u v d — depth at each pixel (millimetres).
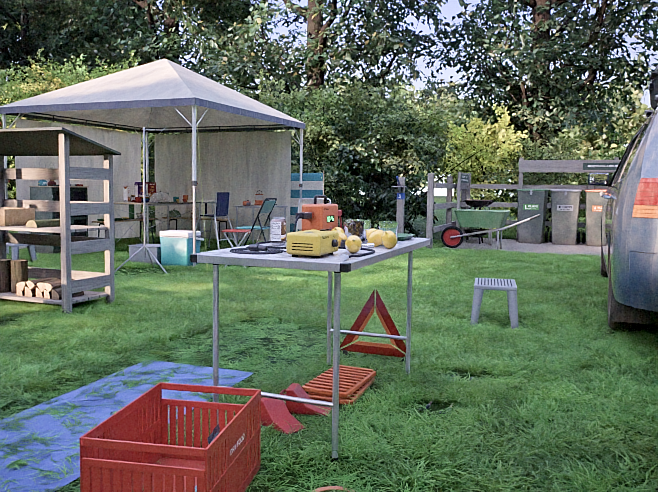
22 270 4924
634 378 3155
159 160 10829
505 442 2284
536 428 2453
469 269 7331
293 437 2336
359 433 2373
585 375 3170
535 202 11250
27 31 17829
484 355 3533
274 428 2481
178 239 7385
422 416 2561
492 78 14521
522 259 8345
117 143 10227
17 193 8482
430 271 7144
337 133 11724
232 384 3026
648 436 2448
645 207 3472
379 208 11249
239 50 14552
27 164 8627
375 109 11055
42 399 2766
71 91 8267
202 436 2173
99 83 8379
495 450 2283
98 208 4812
